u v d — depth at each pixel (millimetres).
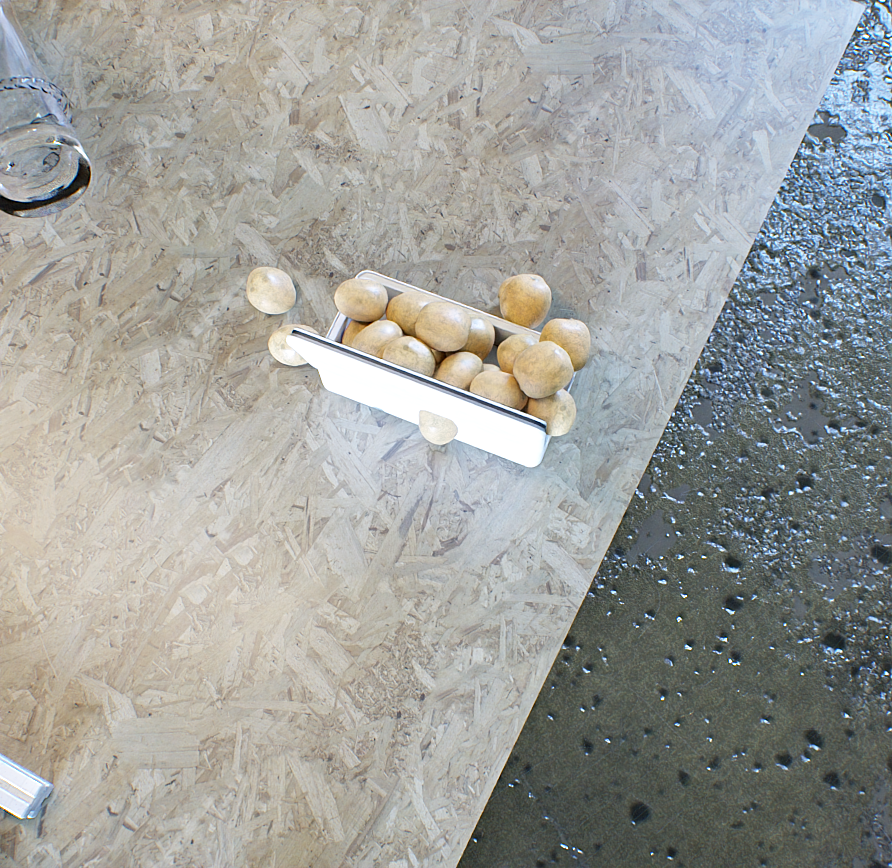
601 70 1152
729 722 1730
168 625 942
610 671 1757
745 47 1163
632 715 1733
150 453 999
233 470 993
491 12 1180
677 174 1106
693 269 1066
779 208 2068
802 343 1966
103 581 956
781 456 1890
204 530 973
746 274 2017
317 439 1003
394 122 1129
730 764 1706
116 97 1142
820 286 2009
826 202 2073
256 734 909
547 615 944
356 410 1014
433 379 843
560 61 1157
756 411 1919
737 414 1918
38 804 878
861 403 1925
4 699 920
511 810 1682
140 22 1177
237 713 915
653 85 1145
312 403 1016
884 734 1722
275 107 1136
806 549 1829
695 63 1155
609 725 1730
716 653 1767
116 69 1154
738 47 1163
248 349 1036
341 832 881
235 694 921
